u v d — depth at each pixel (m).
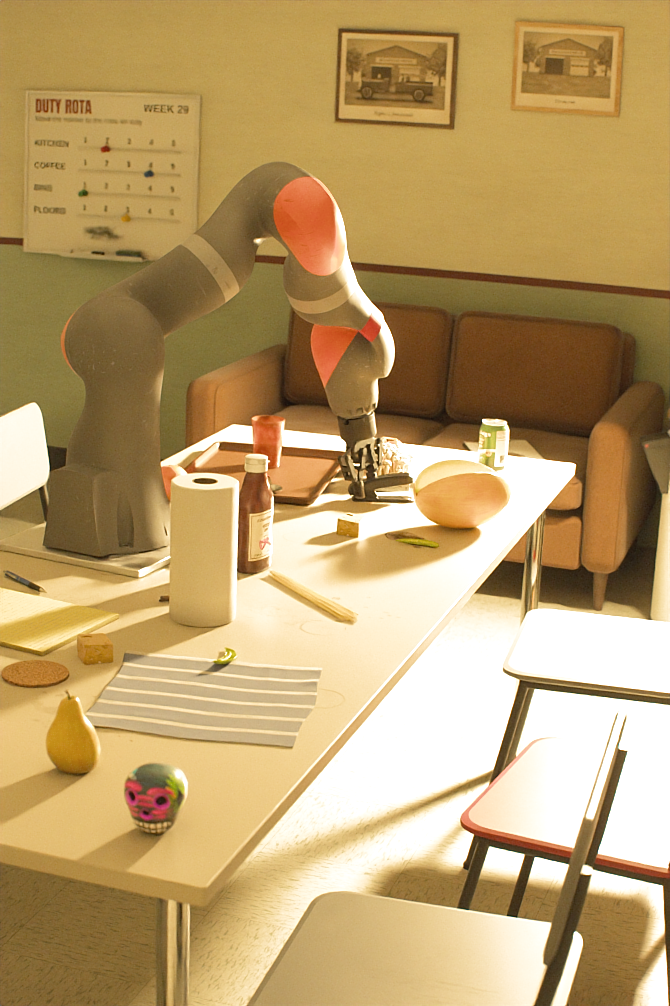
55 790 2.069
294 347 5.806
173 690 2.410
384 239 5.889
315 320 3.219
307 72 5.825
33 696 2.364
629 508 5.079
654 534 5.840
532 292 5.767
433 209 5.806
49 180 6.227
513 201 5.708
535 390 5.556
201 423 5.359
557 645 3.520
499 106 5.641
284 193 3.008
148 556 2.985
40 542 3.040
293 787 2.114
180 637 2.629
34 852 1.907
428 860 3.517
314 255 3.049
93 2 6.012
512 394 5.579
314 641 2.638
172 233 6.121
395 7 5.667
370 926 2.349
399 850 3.558
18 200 6.307
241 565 2.951
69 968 3.027
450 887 3.403
